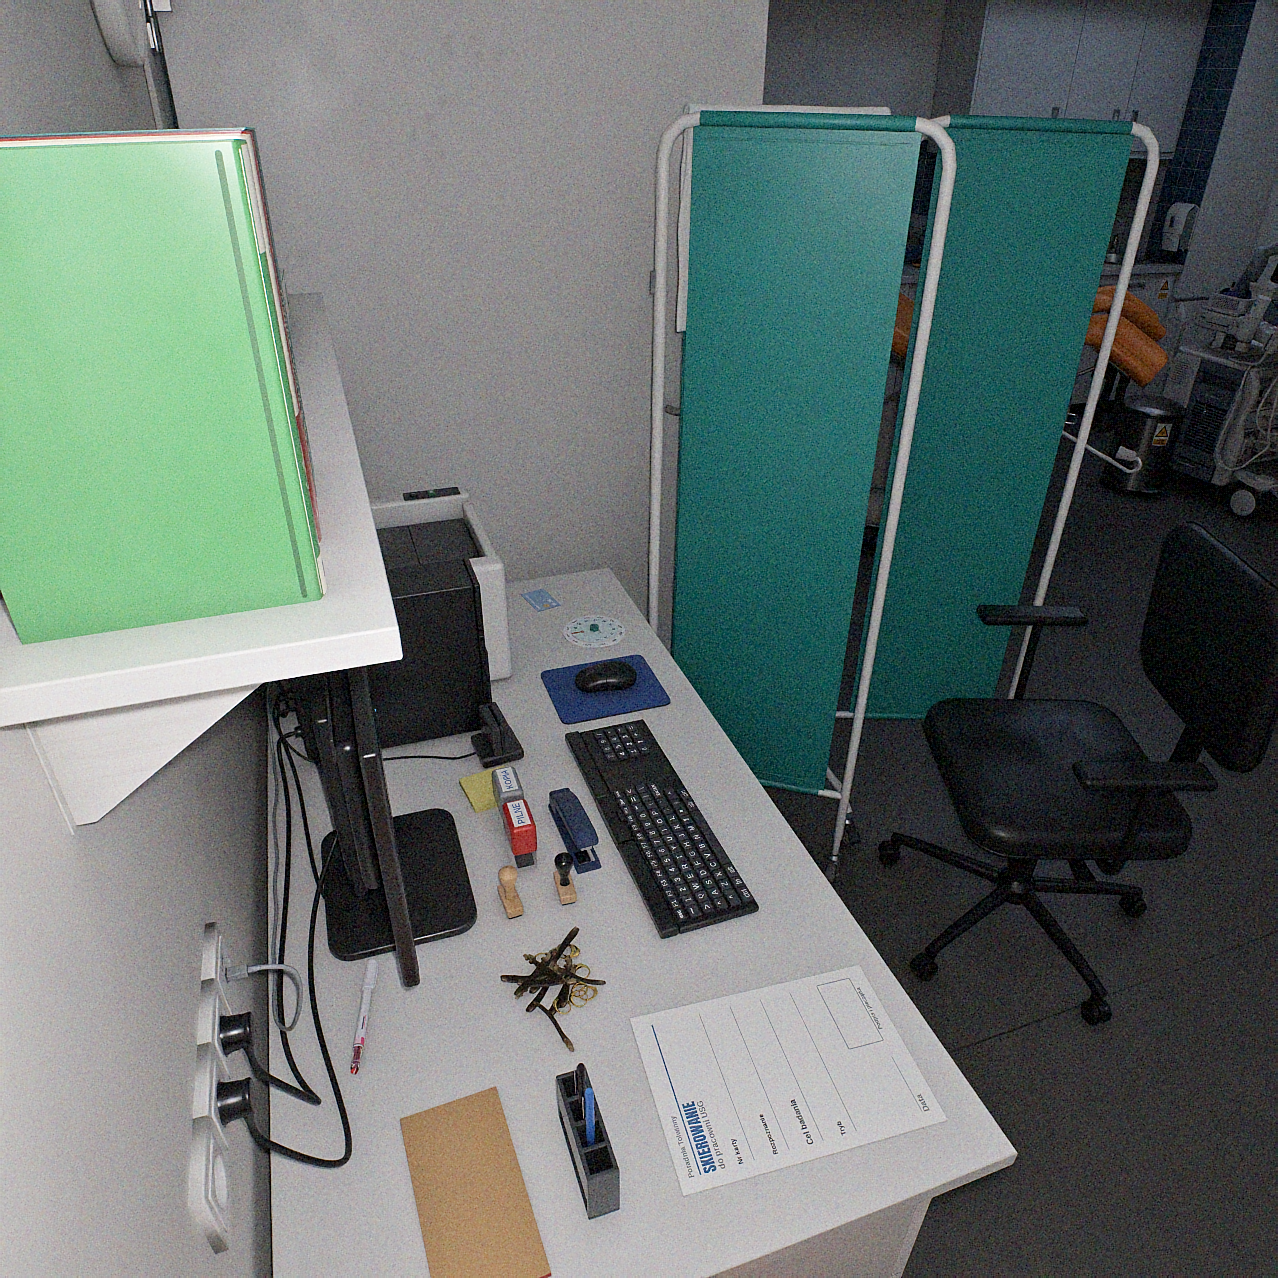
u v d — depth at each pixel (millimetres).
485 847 1290
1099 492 4414
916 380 1585
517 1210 861
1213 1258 1479
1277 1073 1773
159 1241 582
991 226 1753
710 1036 1031
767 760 2110
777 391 1672
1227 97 4651
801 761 2085
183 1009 752
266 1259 871
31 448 427
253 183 413
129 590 477
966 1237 1517
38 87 762
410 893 1196
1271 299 3931
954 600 2193
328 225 1679
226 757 1177
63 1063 488
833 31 4405
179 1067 708
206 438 452
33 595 461
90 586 469
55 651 467
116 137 457
